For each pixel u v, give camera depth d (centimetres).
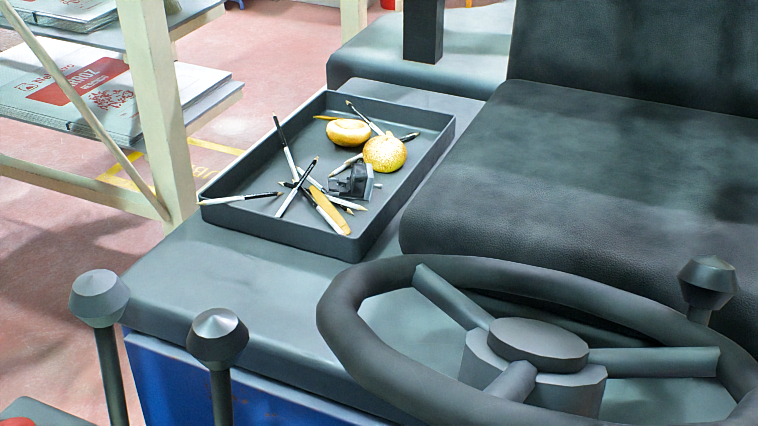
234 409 97.7
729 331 76.7
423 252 88.5
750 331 75.7
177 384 100.3
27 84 234.3
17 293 240.3
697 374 53.0
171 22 204.5
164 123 196.1
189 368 97.1
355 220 109.9
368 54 155.4
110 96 227.2
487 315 55.9
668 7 107.2
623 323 61.7
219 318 48.3
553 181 92.9
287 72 382.4
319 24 438.9
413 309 94.3
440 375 40.4
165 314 95.1
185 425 105.1
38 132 329.8
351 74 156.6
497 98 112.8
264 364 91.4
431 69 149.9
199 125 224.3
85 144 320.8
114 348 54.8
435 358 87.3
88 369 212.8
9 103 223.3
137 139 208.0
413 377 40.4
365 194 113.5
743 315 75.4
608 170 95.0
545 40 116.3
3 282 244.9
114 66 245.8
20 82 235.5
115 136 207.6
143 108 196.2
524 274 64.5
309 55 400.7
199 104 228.3
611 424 38.1
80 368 213.2
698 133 102.9
